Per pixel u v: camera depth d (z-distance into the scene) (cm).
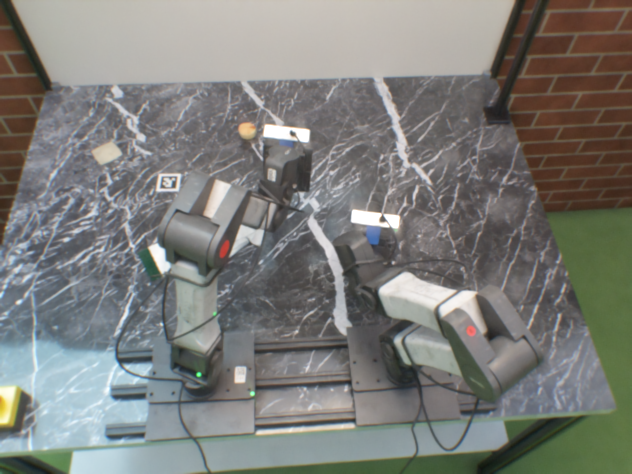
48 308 113.6
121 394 102.4
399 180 135.3
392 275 89.7
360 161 138.3
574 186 218.5
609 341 201.6
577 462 178.0
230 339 108.3
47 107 145.2
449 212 130.4
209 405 101.1
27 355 108.0
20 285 116.3
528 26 125.1
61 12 131.4
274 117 145.8
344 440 156.9
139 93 149.2
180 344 90.2
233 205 76.3
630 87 175.3
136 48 141.4
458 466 176.2
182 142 139.9
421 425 105.0
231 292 117.0
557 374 109.2
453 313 70.9
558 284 120.5
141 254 120.8
